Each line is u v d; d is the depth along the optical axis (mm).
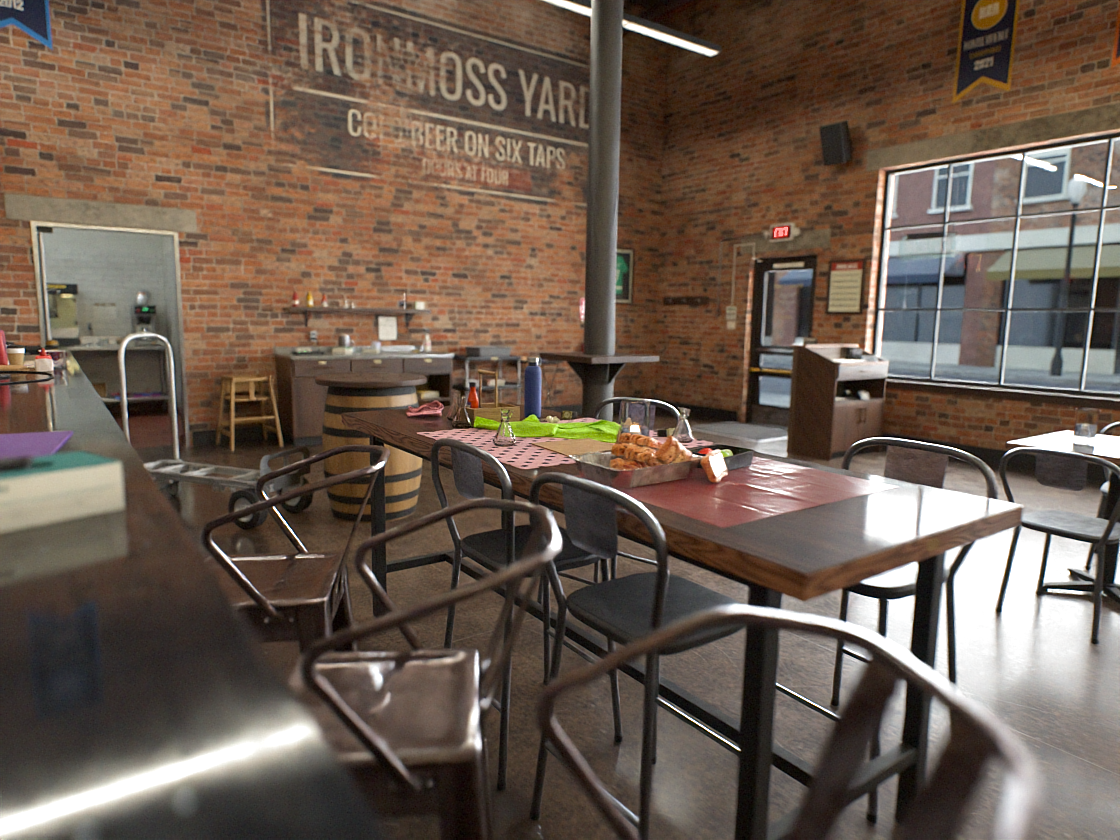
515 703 2494
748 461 2129
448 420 2967
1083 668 2823
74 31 6218
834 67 8053
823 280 8349
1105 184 6208
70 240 8931
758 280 9251
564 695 2552
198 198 6934
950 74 7051
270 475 1803
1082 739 2337
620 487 1822
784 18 8536
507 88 8738
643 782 1568
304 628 1500
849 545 1393
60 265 8903
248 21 6998
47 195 6248
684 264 10128
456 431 2681
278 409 7573
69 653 566
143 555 795
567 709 2461
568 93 9264
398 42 7887
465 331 8814
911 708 1872
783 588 1269
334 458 4560
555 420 2927
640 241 10290
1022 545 4394
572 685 804
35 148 6161
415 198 8224
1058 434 3880
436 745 1011
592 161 5215
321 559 1769
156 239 9472
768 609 1402
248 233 7234
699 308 9954
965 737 600
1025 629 3177
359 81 7692
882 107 7633
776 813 1959
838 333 8237
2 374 2837
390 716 1083
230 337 7255
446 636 2331
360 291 7982
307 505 4816
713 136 9542
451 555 3307
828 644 2994
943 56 7093
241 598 1520
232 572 1430
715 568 1509
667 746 2258
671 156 10191
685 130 9941
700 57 9632
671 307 10395
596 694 2563
